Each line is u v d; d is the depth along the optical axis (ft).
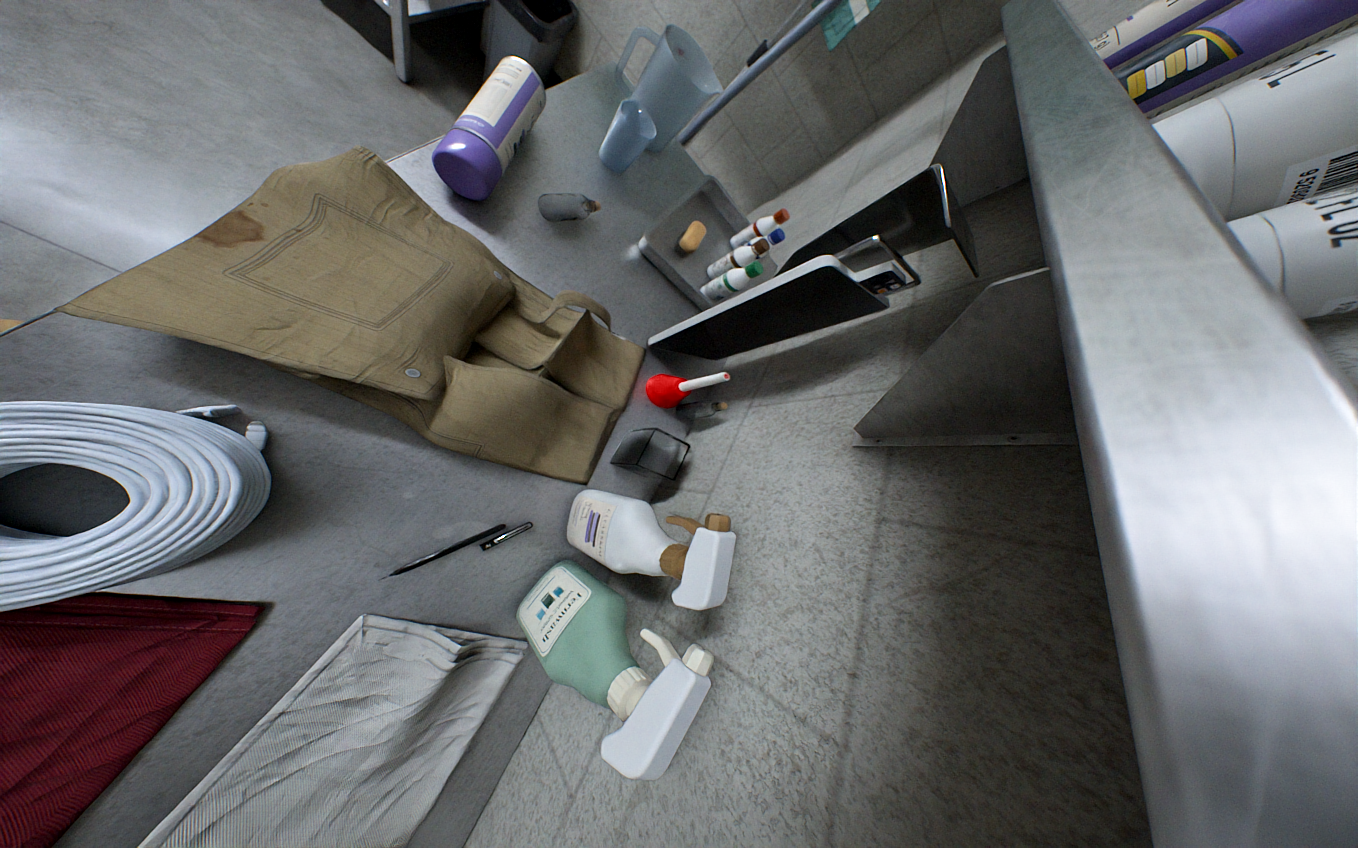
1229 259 0.260
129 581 0.721
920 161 2.301
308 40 3.301
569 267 1.559
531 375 1.194
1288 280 0.392
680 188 2.117
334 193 0.945
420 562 1.068
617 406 1.615
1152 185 0.344
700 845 0.708
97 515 0.747
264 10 3.128
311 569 0.941
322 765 0.899
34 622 0.683
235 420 0.885
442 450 1.167
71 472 0.733
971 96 1.292
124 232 2.512
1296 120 0.480
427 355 1.013
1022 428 0.787
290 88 3.180
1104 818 0.454
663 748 0.636
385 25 3.729
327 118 3.325
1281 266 0.391
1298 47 0.774
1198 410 0.217
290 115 3.159
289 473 0.935
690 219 2.129
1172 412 0.224
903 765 0.599
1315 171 0.497
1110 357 0.269
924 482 0.894
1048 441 0.762
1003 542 0.709
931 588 0.737
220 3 2.955
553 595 1.151
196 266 0.820
